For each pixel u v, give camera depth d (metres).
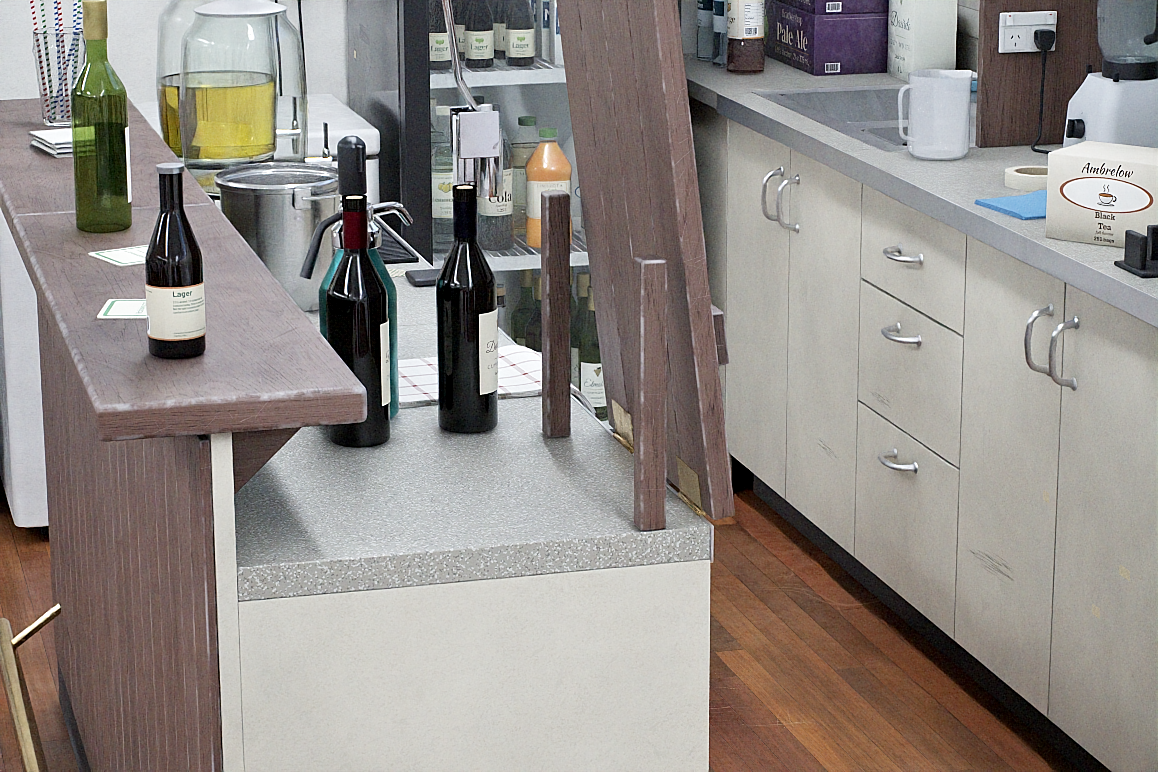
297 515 3.150
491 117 4.234
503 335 3.967
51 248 3.623
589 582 3.083
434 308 4.129
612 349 3.400
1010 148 5.421
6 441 6.037
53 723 4.998
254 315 3.256
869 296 5.379
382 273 3.477
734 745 4.890
